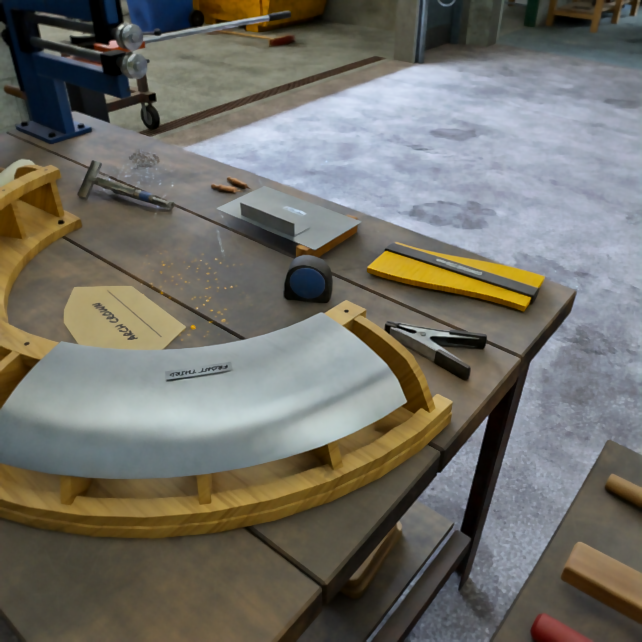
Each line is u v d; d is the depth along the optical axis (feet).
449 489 5.545
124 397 1.993
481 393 2.517
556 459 5.821
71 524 1.935
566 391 6.589
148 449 1.892
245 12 21.455
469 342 2.735
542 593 2.078
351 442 2.223
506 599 4.682
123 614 1.754
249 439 1.937
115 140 4.899
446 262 3.241
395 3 21.310
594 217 9.942
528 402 6.454
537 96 15.431
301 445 1.985
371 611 3.819
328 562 1.897
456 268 3.194
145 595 1.803
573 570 1.953
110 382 2.039
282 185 4.173
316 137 12.871
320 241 3.335
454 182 11.021
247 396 2.009
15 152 4.713
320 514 2.041
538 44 20.411
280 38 19.817
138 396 1.996
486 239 9.314
